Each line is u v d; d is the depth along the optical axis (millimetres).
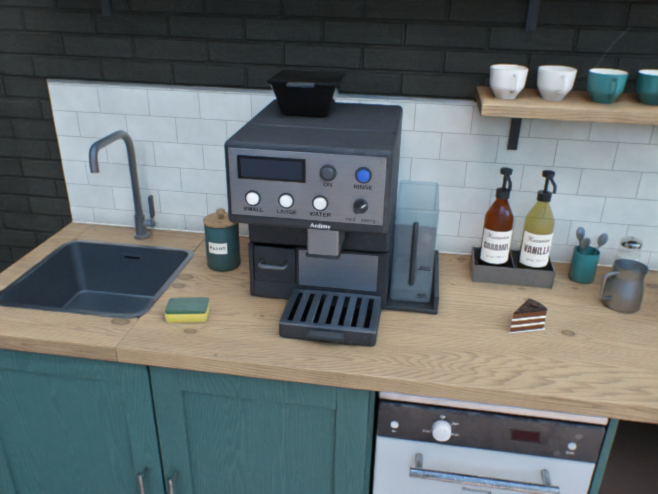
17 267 1627
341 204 1207
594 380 1231
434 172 1659
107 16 1624
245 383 1318
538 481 1316
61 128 1777
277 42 1584
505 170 1492
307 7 1536
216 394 1355
